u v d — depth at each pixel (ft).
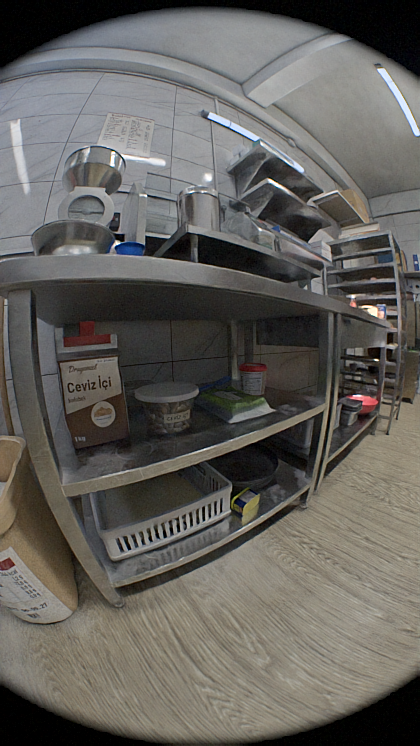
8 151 1.158
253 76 1.968
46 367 2.389
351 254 4.456
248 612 1.189
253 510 2.032
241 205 3.383
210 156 3.039
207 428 1.728
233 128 3.054
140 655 0.703
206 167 3.060
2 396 1.598
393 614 0.593
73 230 0.784
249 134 3.252
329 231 5.544
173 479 2.387
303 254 3.532
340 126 3.290
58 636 0.641
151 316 2.508
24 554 0.810
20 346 0.762
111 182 1.425
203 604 1.316
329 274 5.286
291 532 2.158
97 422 1.386
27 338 0.776
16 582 0.647
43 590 0.799
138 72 1.418
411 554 1.160
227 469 2.741
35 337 0.852
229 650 0.798
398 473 2.709
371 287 4.599
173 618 1.147
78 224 0.782
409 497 2.064
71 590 1.082
